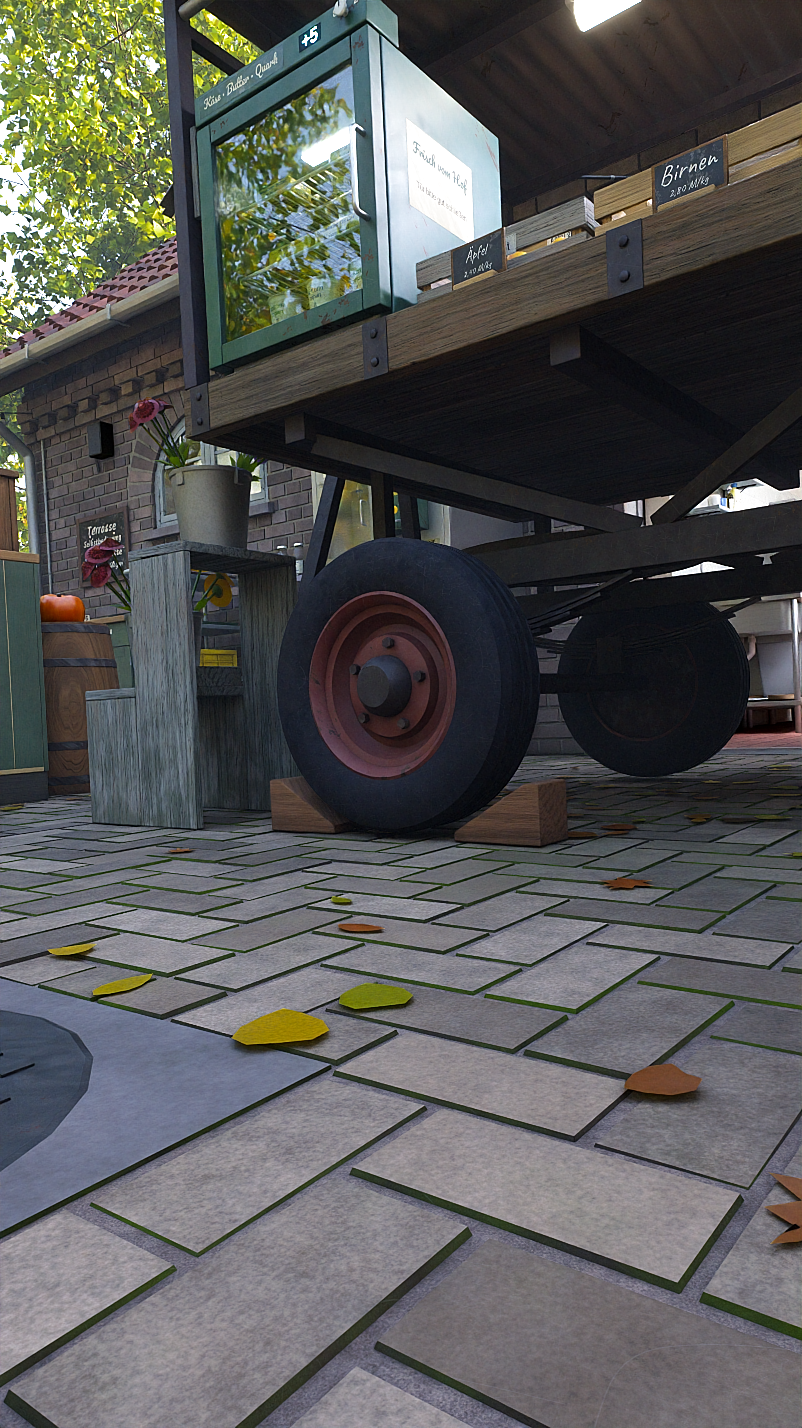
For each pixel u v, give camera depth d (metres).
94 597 6.753
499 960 0.964
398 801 1.837
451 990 0.873
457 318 1.688
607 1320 0.402
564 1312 0.408
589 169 3.090
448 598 1.745
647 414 1.936
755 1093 0.621
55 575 7.025
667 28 2.564
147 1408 0.361
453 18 2.483
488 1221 0.483
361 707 1.937
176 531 6.089
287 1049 0.736
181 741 2.200
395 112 1.863
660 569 2.532
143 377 6.246
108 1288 0.439
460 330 1.685
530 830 1.691
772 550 1.700
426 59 2.564
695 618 2.776
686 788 2.637
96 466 6.618
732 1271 0.429
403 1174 0.529
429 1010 0.813
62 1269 0.456
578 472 2.961
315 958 0.999
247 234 2.173
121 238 23.478
